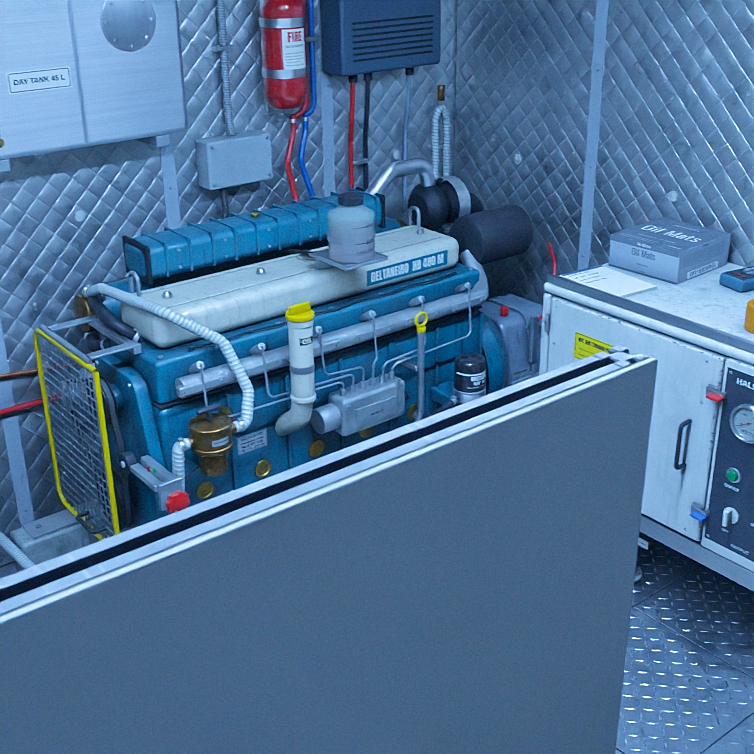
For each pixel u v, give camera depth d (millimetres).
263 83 3103
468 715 735
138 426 2598
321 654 620
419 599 660
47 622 494
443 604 677
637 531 797
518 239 3221
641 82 3024
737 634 2801
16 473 3053
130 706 542
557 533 731
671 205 3056
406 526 630
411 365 2948
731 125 2834
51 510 3167
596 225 3299
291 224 2960
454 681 712
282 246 2968
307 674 618
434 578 663
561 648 783
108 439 2788
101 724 533
